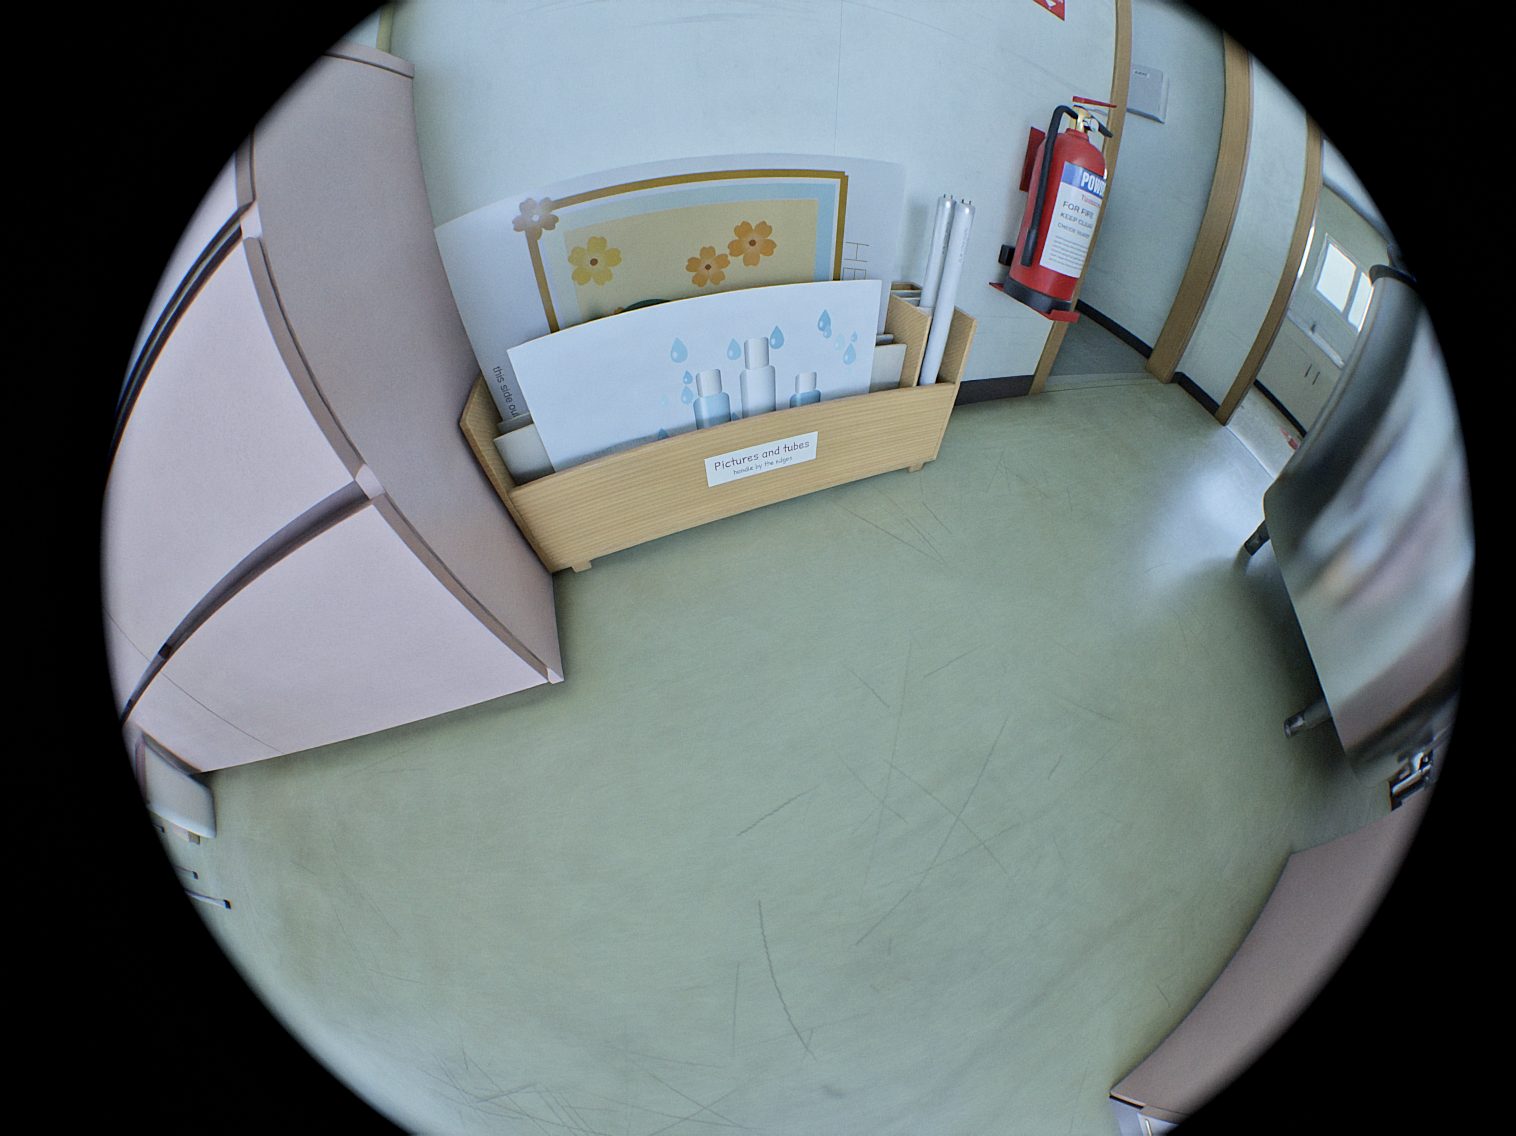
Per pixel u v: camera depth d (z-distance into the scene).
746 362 0.482
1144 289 1.189
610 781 0.421
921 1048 0.224
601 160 0.304
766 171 0.337
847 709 0.485
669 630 0.541
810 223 0.408
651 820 0.398
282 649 0.199
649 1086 0.180
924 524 0.661
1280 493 0.472
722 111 0.300
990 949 0.299
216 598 0.136
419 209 0.214
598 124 0.263
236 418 0.079
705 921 0.333
